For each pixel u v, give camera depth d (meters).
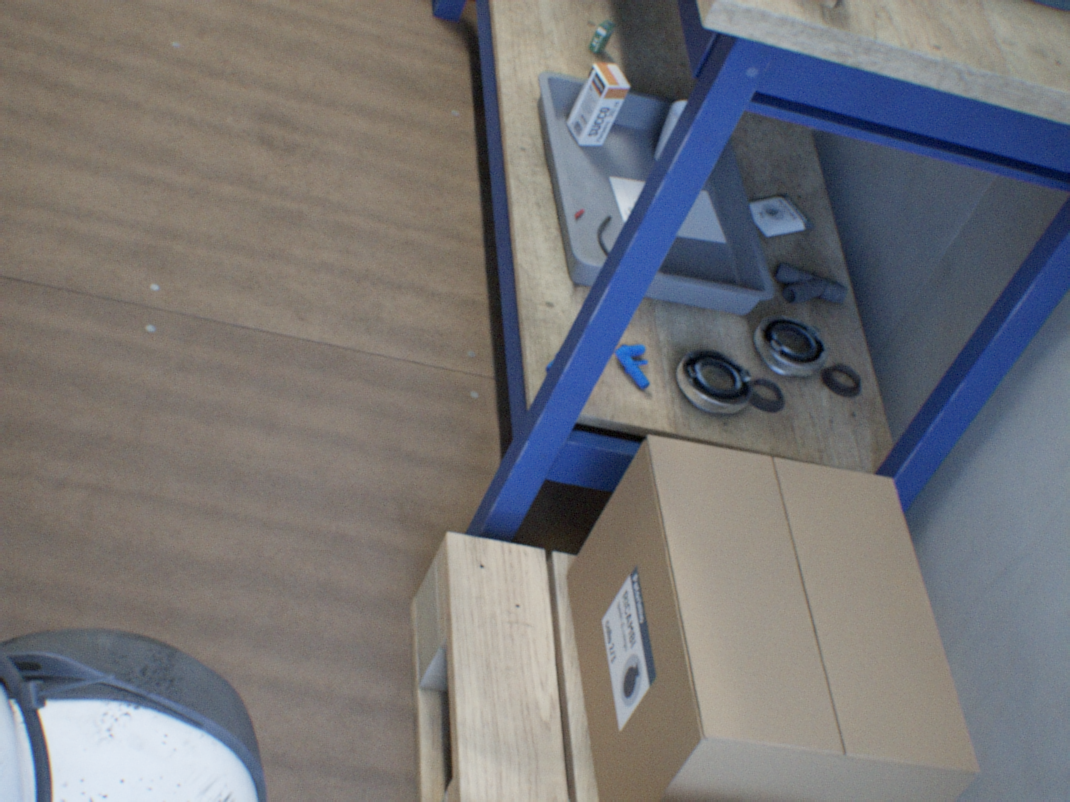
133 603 2.362
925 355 2.720
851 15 2.007
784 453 2.551
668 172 2.155
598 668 2.275
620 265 2.244
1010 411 2.486
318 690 2.367
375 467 2.644
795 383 2.655
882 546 2.264
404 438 2.699
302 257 2.877
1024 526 2.404
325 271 2.873
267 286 2.811
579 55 3.014
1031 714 2.312
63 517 2.413
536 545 2.647
